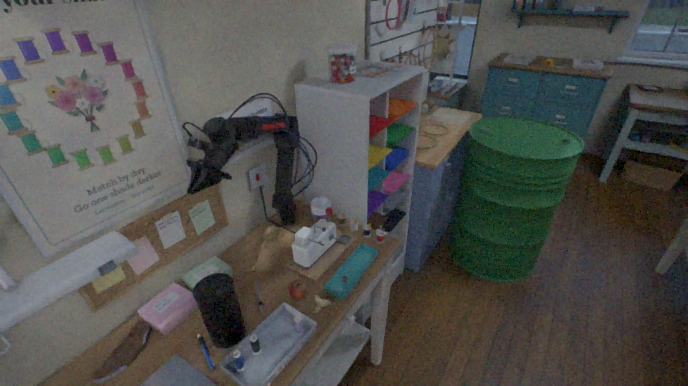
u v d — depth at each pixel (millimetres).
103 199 874
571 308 1992
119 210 916
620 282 2150
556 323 1909
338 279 1152
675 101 2751
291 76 1325
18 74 673
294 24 1258
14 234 749
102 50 778
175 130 982
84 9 729
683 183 3121
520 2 3235
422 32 2166
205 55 1001
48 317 855
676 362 1709
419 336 1856
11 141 694
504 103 3361
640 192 3008
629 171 3137
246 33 1096
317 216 1376
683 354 1744
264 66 1198
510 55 3382
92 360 926
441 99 3611
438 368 1704
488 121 2134
